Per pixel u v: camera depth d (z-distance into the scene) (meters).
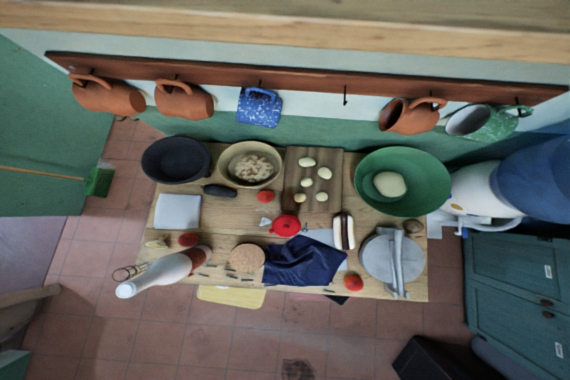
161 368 1.169
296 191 0.636
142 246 0.613
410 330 1.221
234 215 0.635
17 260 1.288
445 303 1.254
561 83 0.313
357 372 1.172
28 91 1.025
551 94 0.322
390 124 0.416
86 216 1.351
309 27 0.113
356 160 0.677
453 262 1.307
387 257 0.572
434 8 0.110
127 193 1.387
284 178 0.645
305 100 0.412
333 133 0.568
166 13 0.111
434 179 0.593
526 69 0.290
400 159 0.629
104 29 0.124
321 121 0.499
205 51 0.300
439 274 1.290
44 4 0.111
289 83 0.343
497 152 0.624
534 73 0.296
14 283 1.259
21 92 1.001
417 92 0.342
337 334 1.213
